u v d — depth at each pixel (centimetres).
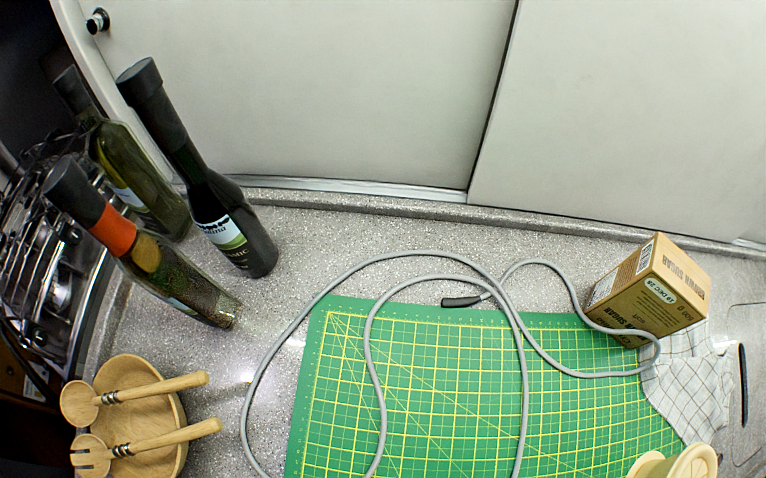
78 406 19.5
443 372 30.7
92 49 19.4
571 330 32.6
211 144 36.5
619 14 15.1
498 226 40.3
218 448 25.1
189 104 30.2
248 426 27.0
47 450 61.0
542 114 25.6
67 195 11.0
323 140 35.1
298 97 29.7
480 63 24.4
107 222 14.8
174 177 42.8
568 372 29.5
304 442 26.4
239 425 26.9
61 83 14.2
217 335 32.2
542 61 20.9
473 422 27.8
